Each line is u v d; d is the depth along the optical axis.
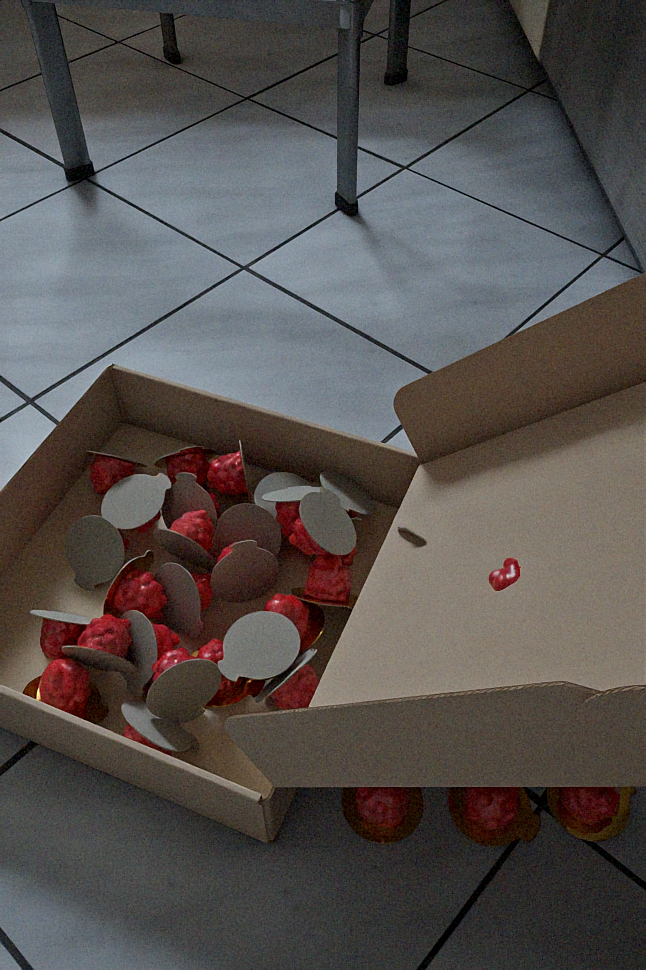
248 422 0.777
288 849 0.589
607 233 1.067
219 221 1.090
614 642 0.424
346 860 0.584
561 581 0.485
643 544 0.459
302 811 0.605
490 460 0.638
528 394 0.615
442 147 1.208
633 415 0.550
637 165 0.846
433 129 1.240
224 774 0.621
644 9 0.814
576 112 1.015
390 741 0.423
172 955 0.547
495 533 0.565
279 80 1.347
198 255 1.042
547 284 1.000
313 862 0.583
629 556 0.460
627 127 0.866
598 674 0.417
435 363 0.912
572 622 0.455
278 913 0.562
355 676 0.561
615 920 0.558
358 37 0.929
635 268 1.021
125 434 0.843
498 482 0.608
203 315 0.967
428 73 1.358
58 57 1.042
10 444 0.839
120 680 0.670
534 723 0.355
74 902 0.568
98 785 0.618
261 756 0.508
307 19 0.929
